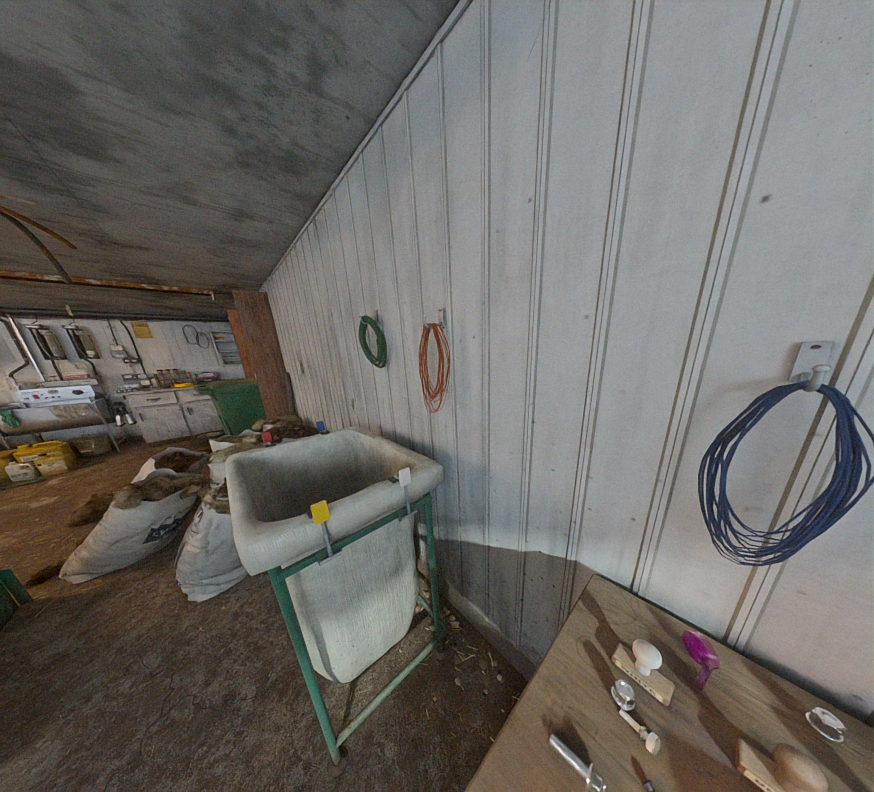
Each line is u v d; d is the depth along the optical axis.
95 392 2.958
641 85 0.329
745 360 0.321
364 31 0.506
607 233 0.389
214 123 0.690
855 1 0.225
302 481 0.949
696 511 0.393
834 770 0.266
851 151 0.242
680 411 0.375
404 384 0.916
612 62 0.344
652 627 0.407
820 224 0.262
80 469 2.582
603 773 0.270
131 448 3.157
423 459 0.722
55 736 0.728
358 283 0.996
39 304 2.623
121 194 0.966
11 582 1.103
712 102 0.293
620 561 0.498
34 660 0.918
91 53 0.524
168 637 0.977
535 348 0.518
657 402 0.396
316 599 0.589
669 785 0.261
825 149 0.251
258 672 0.857
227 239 1.361
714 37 0.282
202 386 2.627
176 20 0.478
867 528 0.285
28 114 0.646
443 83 0.531
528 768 0.275
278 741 0.702
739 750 0.272
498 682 0.808
